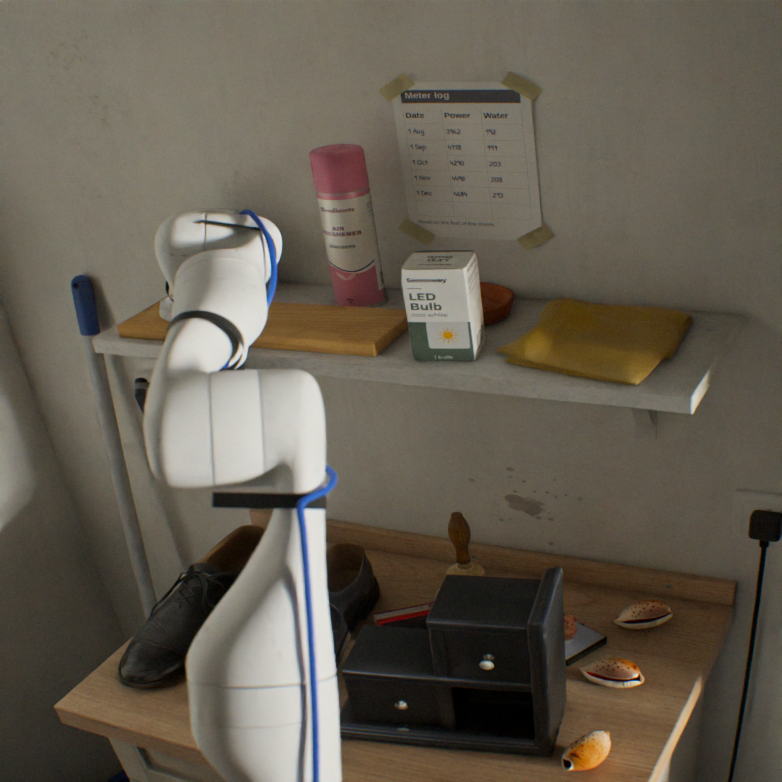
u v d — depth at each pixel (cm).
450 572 143.0
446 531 153.0
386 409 145.4
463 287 107.8
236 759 68.1
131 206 143.9
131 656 134.6
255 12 121.2
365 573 143.3
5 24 135.8
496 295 125.6
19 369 169.5
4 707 174.3
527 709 121.8
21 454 172.3
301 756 68.5
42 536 178.7
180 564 181.4
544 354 110.6
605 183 116.3
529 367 109.9
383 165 125.8
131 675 132.2
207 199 138.4
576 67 110.4
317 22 119.0
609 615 139.1
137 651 135.2
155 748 126.5
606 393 104.3
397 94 119.8
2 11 134.8
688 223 115.0
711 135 108.7
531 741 116.9
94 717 128.7
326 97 123.8
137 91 133.5
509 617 110.5
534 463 140.5
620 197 116.5
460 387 110.7
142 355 126.2
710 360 107.6
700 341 112.0
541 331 112.1
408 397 142.8
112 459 164.5
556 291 125.9
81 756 192.9
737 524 132.0
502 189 121.3
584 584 145.9
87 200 146.4
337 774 70.9
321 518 73.1
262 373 74.0
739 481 129.7
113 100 135.7
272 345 119.7
